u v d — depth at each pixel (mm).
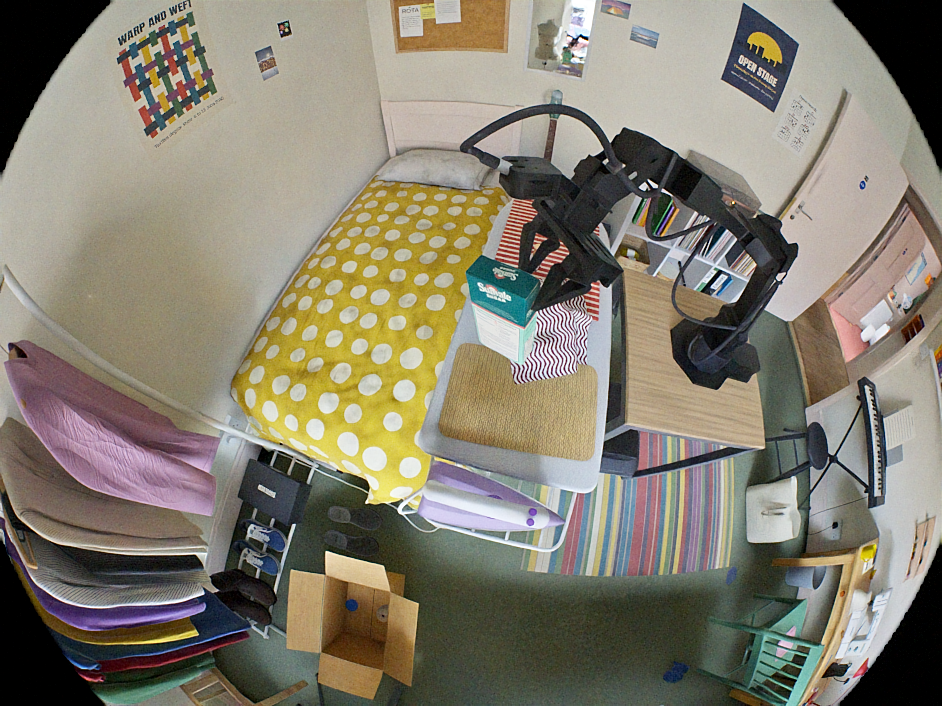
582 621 997
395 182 1569
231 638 509
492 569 1138
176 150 519
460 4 873
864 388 705
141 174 428
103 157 250
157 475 357
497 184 1618
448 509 451
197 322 865
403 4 885
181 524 478
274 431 966
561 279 283
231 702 485
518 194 225
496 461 542
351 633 953
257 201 991
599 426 570
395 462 869
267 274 1199
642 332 672
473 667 903
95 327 415
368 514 1199
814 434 907
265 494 1020
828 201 810
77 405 195
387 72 1326
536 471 532
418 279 1188
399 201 1456
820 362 1603
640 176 220
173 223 635
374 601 1044
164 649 218
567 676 853
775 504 937
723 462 1305
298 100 933
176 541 409
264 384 952
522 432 564
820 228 993
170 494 378
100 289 412
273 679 739
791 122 683
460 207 1405
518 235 821
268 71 688
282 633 891
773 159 965
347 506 1256
